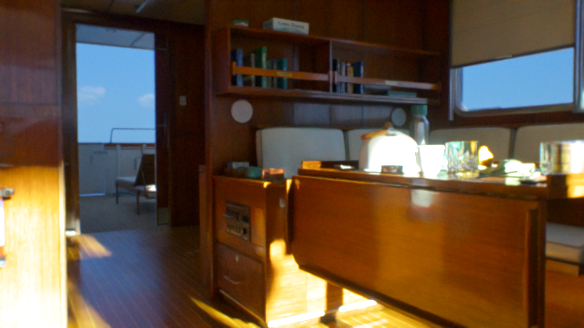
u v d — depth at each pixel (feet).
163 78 15.609
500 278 3.388
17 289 5.599
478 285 3.551
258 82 8.082
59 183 5.778
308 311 6.850
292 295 6.706
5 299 5.540
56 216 5.784
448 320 3.807
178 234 14.315
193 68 15.873
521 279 3.246
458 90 9.765
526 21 8.274
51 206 5.753
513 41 8.497
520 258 3.249
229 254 7.598
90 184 25.726
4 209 5.508
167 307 7.829
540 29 8.056
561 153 3.708
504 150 8.380
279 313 6.608
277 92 8.056
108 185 26.192
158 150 15.597
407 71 10.305
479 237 3.535
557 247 5.987
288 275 6.663
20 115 5.544
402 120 10.231
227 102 8.225
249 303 6.971
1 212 5.245
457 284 3.722
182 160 15.778
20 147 5.571
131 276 9.700
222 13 8.130
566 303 5.889
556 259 6.006
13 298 5.581
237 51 7.764
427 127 6.584
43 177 5.701
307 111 9.051
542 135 7.728
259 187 6.606
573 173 3.323
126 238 13.709
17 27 5.519
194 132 15.936
